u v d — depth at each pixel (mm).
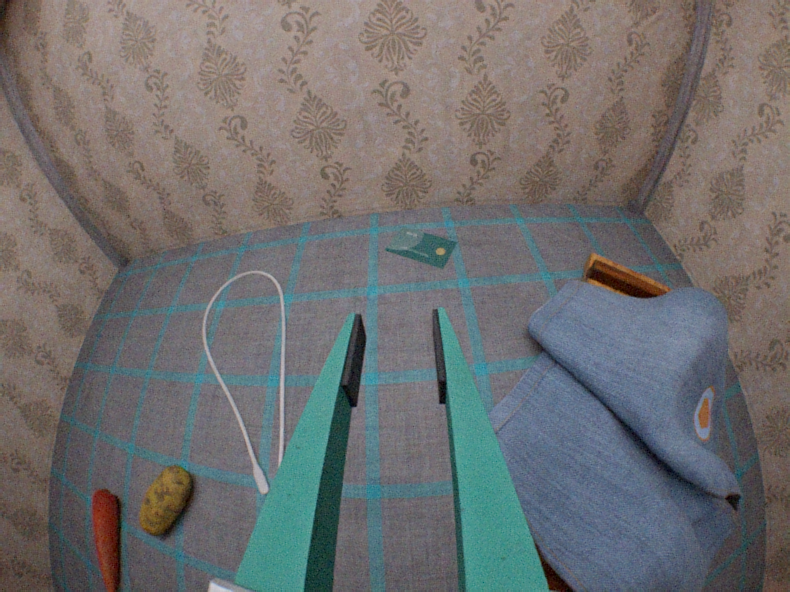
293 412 261
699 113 210
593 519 127
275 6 180
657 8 133
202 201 378
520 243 375
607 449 158
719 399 184
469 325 307
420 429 245
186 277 395
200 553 162
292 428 251
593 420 183
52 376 236
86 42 105
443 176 388
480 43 233
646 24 160
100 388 273
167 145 286
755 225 167
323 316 328
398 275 356
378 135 332
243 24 188
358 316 102
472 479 51
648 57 198
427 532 188
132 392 272
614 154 338
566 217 405
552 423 209
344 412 78
